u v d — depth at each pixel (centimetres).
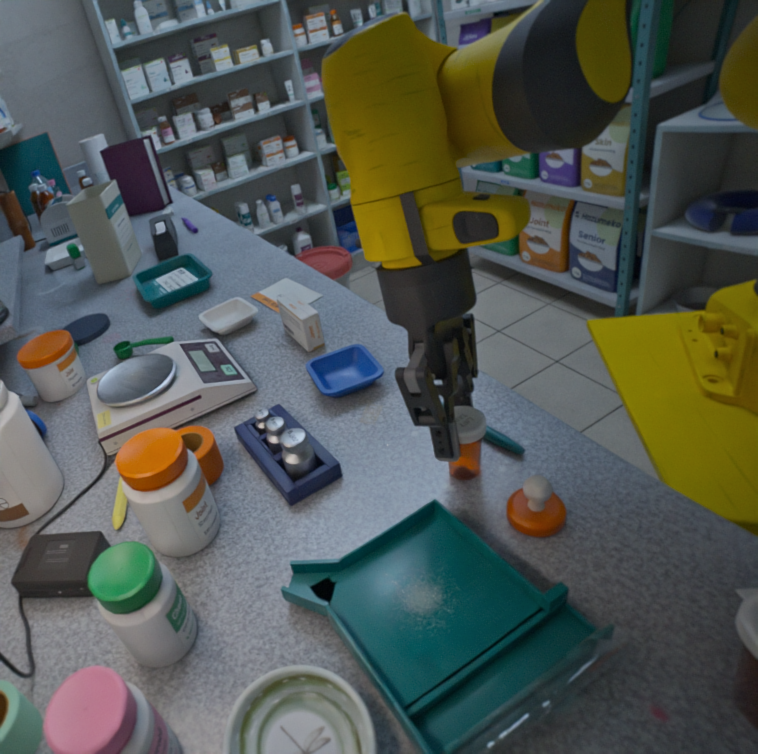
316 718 31.1
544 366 181.2
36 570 46.5
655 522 36.0
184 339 84.0
